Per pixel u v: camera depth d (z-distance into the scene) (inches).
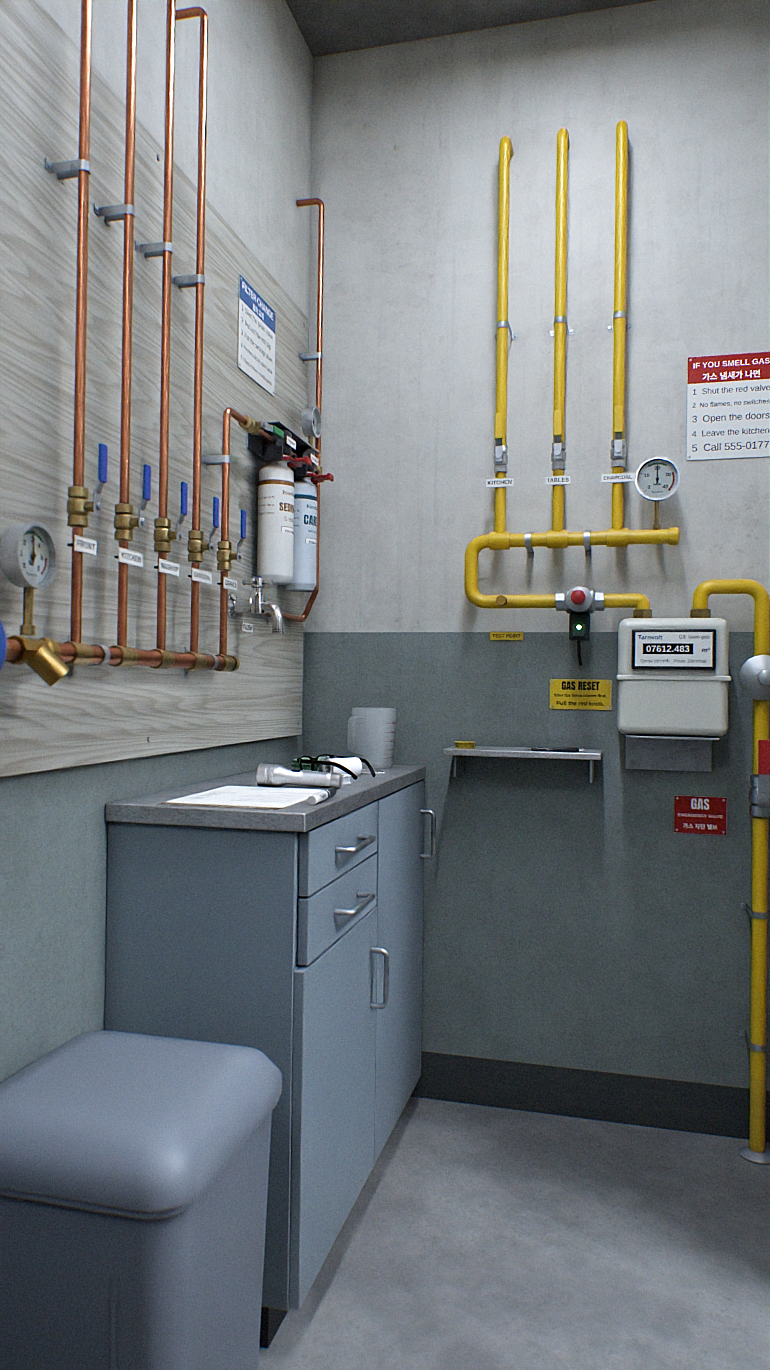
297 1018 56.53
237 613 76.90
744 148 86.38
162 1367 39.72
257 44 82.62
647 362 88.32
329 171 96.58
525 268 91.34
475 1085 91.55
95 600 56.97
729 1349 58.03
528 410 91.09
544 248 90.90
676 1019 86.90
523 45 91.67
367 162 95.56
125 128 59.76
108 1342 39.86
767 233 85.78
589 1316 60.90
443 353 93.30
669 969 87.11
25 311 50.02
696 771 86.74
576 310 90.05
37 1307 40.72
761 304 85.83
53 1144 40.69
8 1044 50.41
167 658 60.81
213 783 72.07
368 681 94.82
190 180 68.72
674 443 87.61
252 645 81.21
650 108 88.55
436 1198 74.68
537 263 91.05
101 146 57.06
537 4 89.23
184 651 68.62
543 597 87.01
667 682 80.89
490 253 92.23
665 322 87.95
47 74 51.68
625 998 88.08
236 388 77.26
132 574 61.23
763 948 81.79
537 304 91.00
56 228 52.66
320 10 90.42
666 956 87.20
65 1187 39.77
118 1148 40.07
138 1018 59.12
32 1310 40.79
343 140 96.24
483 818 91.69
